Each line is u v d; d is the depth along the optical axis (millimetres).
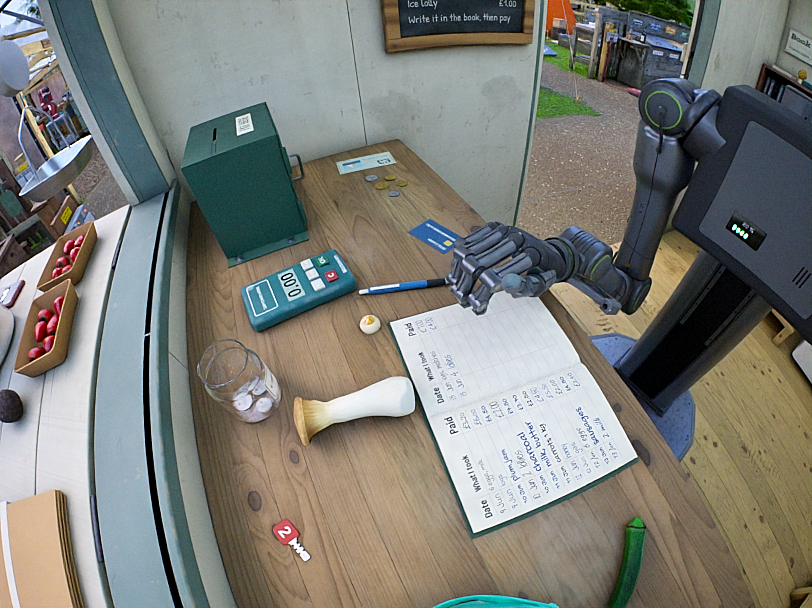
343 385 465
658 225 582
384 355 488
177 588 228
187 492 341
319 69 670
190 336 530
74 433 323
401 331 498
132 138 526
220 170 499
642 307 1579
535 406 414
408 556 331
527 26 696
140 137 533
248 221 592
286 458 407
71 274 467
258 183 545
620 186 2240
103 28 352
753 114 293
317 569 325
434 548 335
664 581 268
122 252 532
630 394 421
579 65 4600
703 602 235
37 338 389
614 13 3272
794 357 1228
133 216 605
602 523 328
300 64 645
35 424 328
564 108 3193
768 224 358
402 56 708
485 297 374
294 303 522
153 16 426
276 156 522
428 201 694
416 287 551
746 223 393
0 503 234
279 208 598
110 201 2766
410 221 658
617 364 1108
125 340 408
